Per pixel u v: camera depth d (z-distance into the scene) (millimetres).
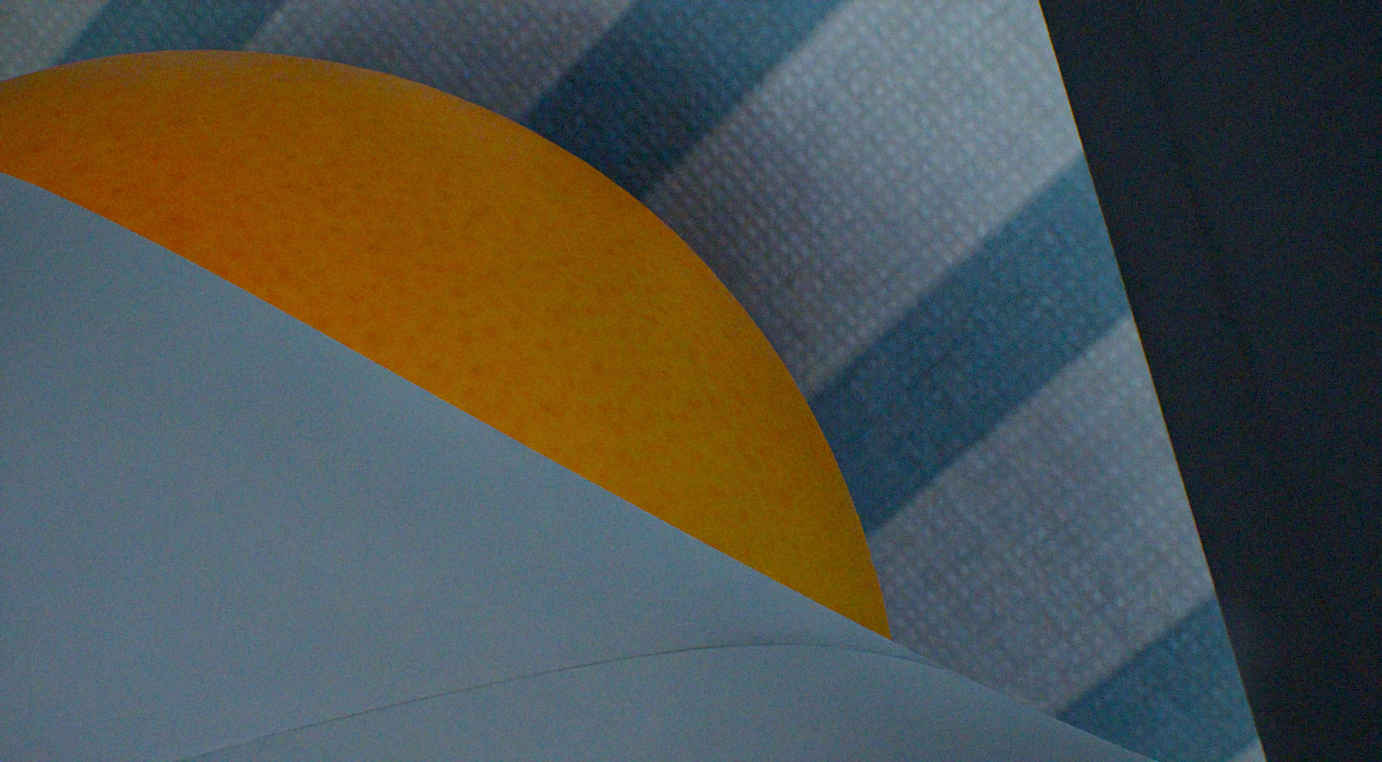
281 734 76
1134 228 66
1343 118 62
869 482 220
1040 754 82
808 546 186
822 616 86
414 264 181
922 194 212
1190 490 61
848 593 189
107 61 197
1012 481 216
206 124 186
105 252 92
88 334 87
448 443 87
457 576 81
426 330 178
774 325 219
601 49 217
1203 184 63
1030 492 216
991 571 219
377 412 87
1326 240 60
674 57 215
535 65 220
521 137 195
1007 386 214
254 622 79
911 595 222
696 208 219
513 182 189
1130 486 213
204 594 79
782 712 80
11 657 77
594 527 85
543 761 77
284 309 177
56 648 77
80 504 81
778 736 79
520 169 190
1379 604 55
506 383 178
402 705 77
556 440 177
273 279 178
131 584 79
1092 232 208
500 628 80
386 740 76
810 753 79
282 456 84
